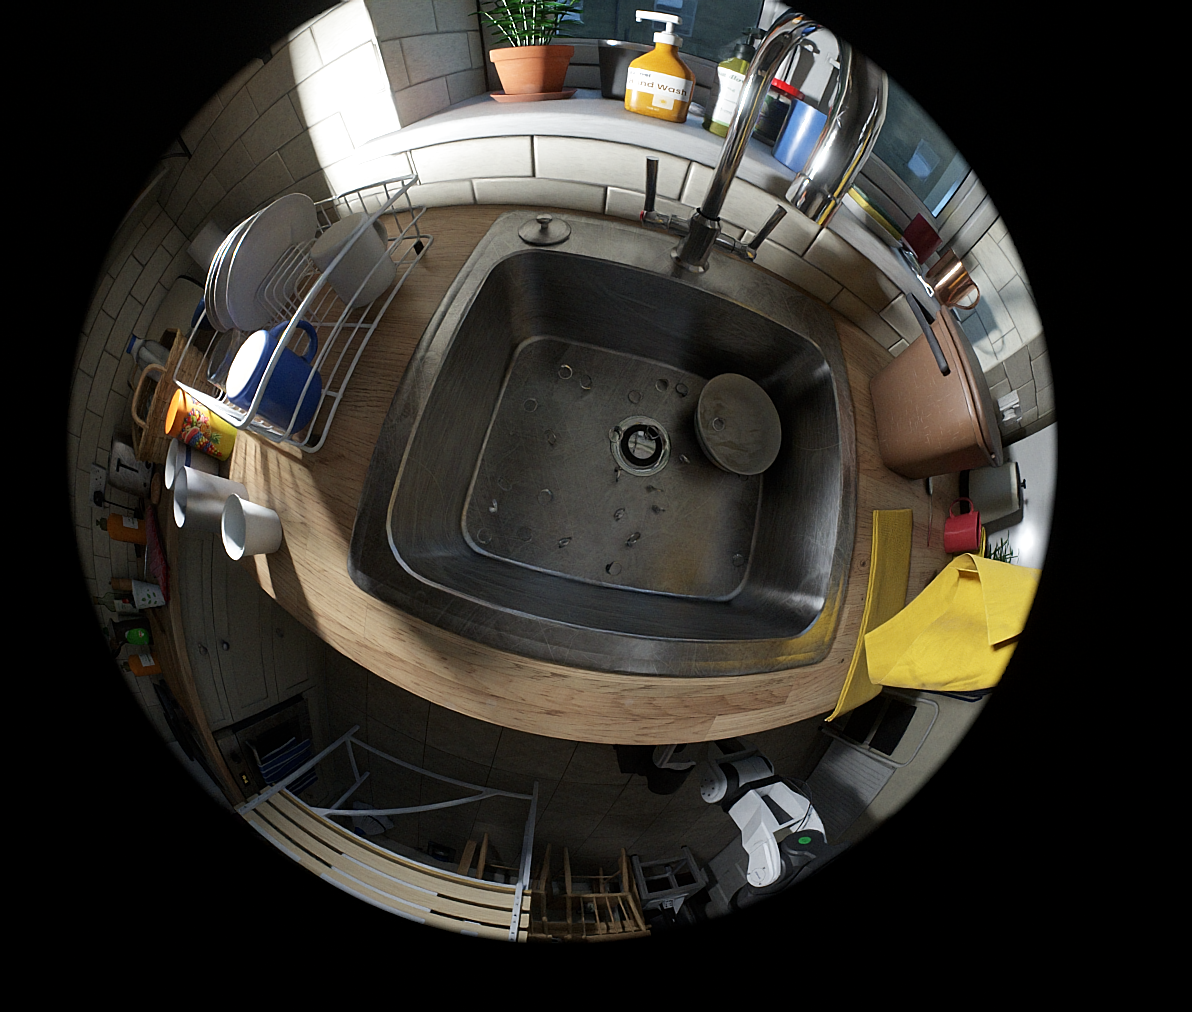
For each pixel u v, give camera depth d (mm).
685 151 187
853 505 237
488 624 218
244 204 221
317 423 265
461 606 221
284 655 602
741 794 241
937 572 194
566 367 466
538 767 810
